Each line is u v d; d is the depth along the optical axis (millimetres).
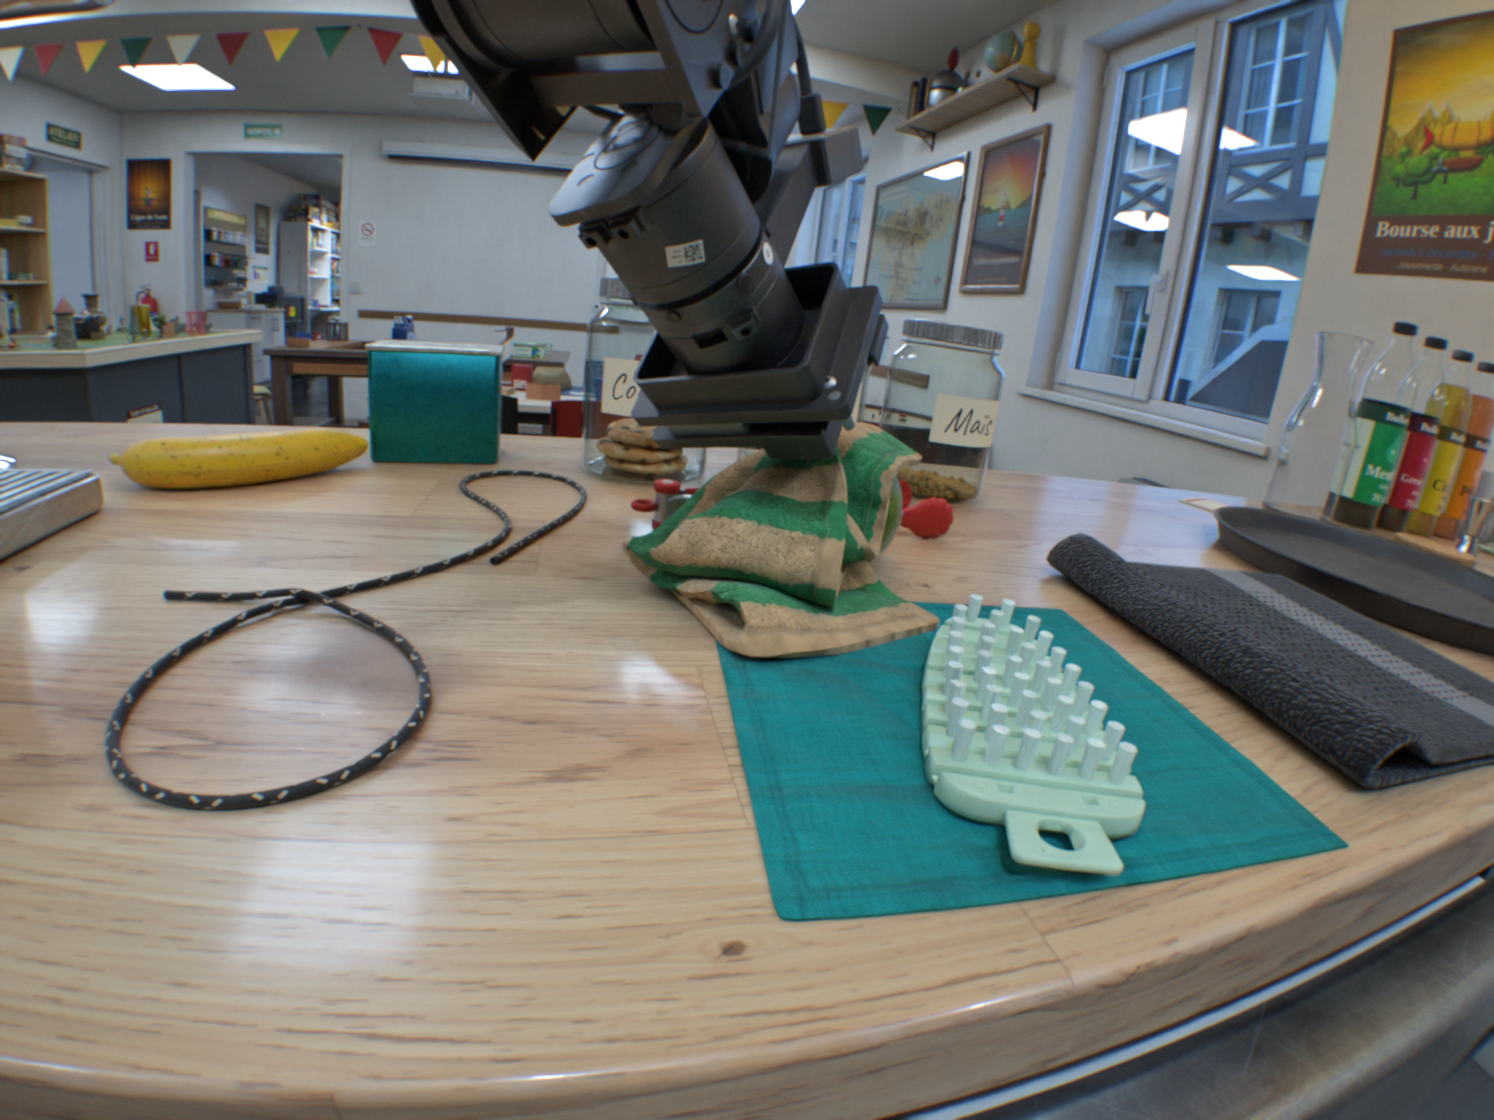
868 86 3204
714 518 294
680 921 142
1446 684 295
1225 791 207
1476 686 293
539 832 162
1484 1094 833
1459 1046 259
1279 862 175
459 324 5466
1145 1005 148
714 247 220
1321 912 164
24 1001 85
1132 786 193
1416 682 294
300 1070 93
